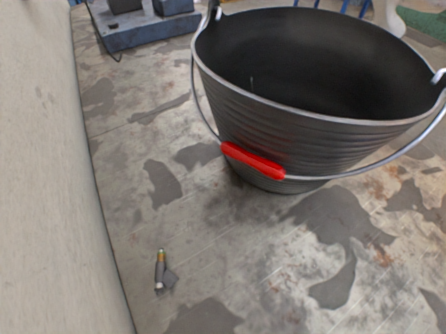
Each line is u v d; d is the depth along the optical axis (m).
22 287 0.134
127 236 0.315
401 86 0.271
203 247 0.308
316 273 0.286
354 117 0.366
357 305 0.260
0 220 0.143
